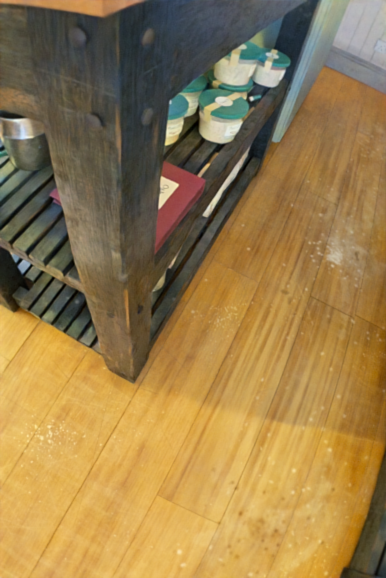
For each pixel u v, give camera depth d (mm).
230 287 1144
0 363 908
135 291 530
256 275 1183
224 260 1195
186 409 929
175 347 1015
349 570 714
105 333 682
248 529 785
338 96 2000
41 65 230
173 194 640
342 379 1034
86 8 127
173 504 798
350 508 834
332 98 1966
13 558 661
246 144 863
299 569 739
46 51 218
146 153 326
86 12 129
